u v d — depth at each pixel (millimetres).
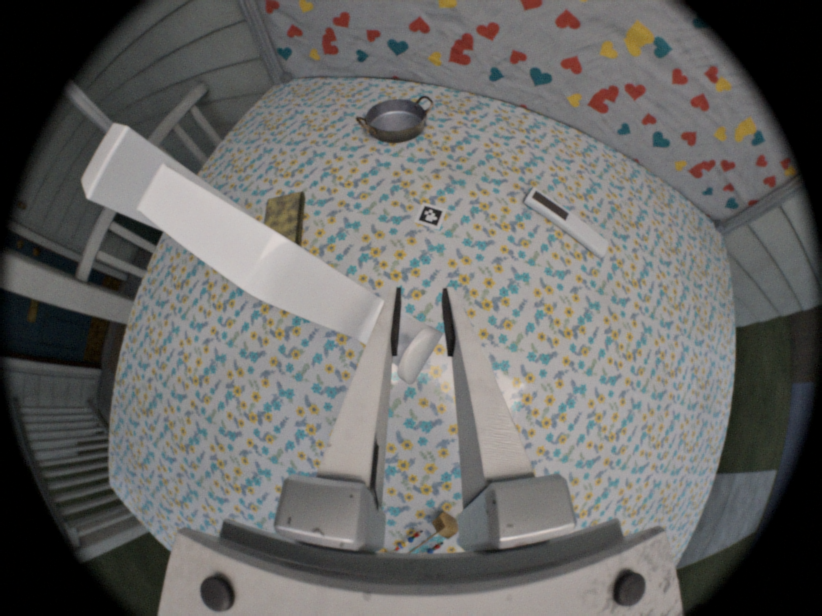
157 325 370
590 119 415
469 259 383
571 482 306
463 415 66
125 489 285
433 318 365
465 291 372
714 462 277
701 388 322
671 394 325
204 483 307
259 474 316
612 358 345
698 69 139
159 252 406
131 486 289
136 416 329
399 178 418
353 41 396
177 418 332
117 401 333
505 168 422
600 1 148
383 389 66
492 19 280
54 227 574
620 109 344
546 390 339
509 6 240
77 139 493
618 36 197
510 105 470
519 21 265
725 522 758
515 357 351
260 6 270
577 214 401
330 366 352
